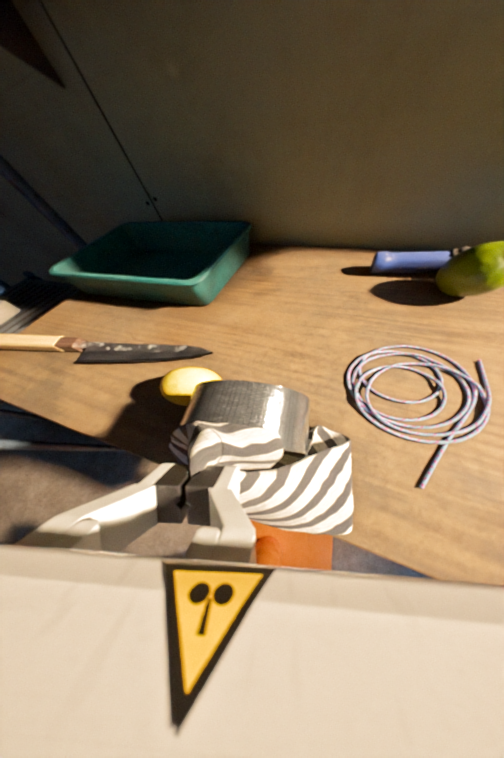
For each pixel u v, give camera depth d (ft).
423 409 0.649
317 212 1.102
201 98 0.844
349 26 0.617
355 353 0.797
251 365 0.823
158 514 0.235
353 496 0.545
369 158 0.858
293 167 0.959
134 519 0.215
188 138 0.976
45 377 0.918
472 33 0.575
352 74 0.690
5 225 2.031
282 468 0.425
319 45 0.659
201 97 0.841
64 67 0.881
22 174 1.434
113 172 1.232
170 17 0.693
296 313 0.960
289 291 1.056
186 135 0.968
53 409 0.815
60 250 2.144
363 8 0.587
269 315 0.973
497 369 0.694
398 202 0.962
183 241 1.369
